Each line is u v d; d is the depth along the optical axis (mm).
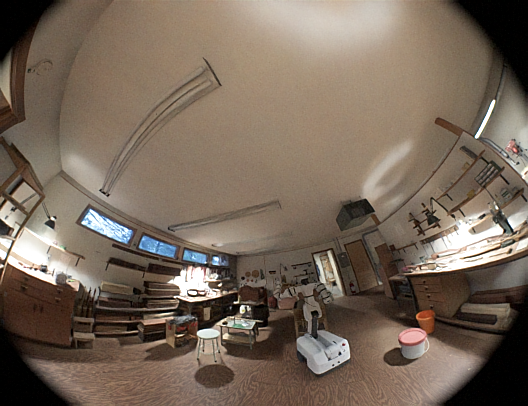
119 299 757
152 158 805
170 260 2190
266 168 1032
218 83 415
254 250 4108
